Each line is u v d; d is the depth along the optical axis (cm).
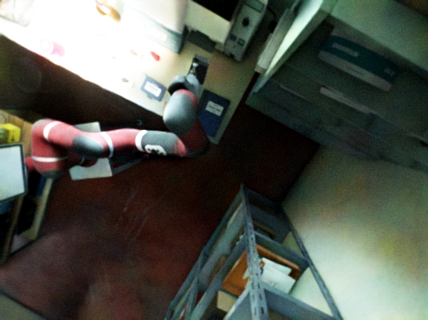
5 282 257.3
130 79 99.7
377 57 38.4
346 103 59.4
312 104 79.9
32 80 171.9
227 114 100.1
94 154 71.4
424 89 42.2
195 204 205.3
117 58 96.1
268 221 151.7
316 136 130.7
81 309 258.2
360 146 100.5
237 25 80.3
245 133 182.4
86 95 185.8
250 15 79.0
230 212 192.1
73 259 237.9
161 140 70.2
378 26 23.0
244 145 185.3
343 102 59.4
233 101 98.3
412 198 81.8
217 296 121.0
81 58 99.2
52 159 91.4
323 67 42.7
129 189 207.3
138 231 219.8
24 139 154.7
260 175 191.4
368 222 95.3
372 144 81.8
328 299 90.0
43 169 91.6
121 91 101.7
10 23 90.6
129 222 217.8
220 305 115.6
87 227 224.2
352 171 123.0
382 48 24.1
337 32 38.5
